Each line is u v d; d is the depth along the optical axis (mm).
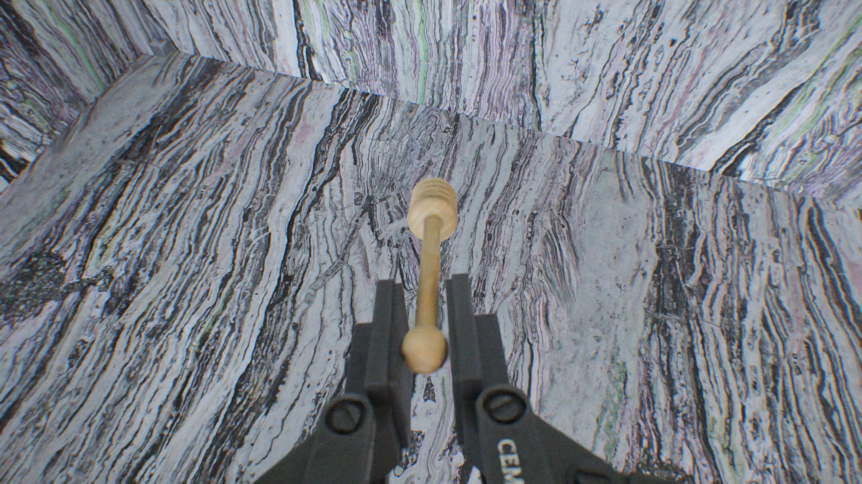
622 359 396
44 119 526
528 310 421
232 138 540
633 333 408
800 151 450
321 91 581
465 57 492
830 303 421
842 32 355
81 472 352
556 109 508
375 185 500
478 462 110
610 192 492
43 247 462
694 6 377
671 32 401
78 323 418
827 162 449
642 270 442
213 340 409
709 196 488
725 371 389
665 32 402
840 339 402
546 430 101
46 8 494
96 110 569
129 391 385
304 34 537
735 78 414
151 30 610
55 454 358
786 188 490
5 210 488
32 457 357
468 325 118
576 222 472
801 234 462
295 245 461
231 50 596
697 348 400
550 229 468
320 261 451
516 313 420
